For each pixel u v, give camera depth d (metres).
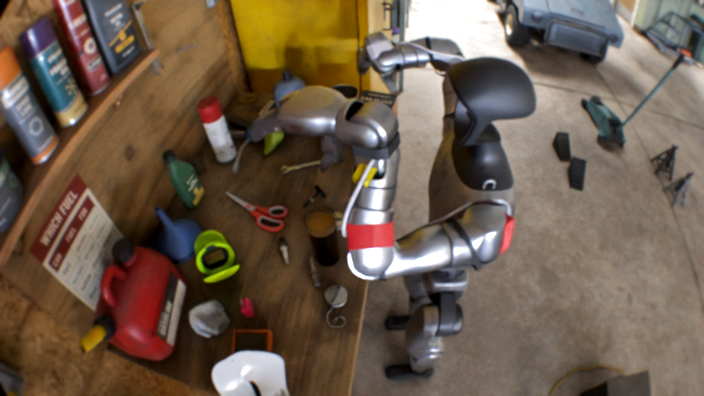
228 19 1.124
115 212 0.685
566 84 2.830
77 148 0.544
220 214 0.881
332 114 0.440
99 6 0.431
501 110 0.457
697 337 1.211
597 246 1.719
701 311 1.306
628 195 1.944
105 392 0.621
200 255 0.708
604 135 2.225
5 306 0.364
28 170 0.380
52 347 0.476
